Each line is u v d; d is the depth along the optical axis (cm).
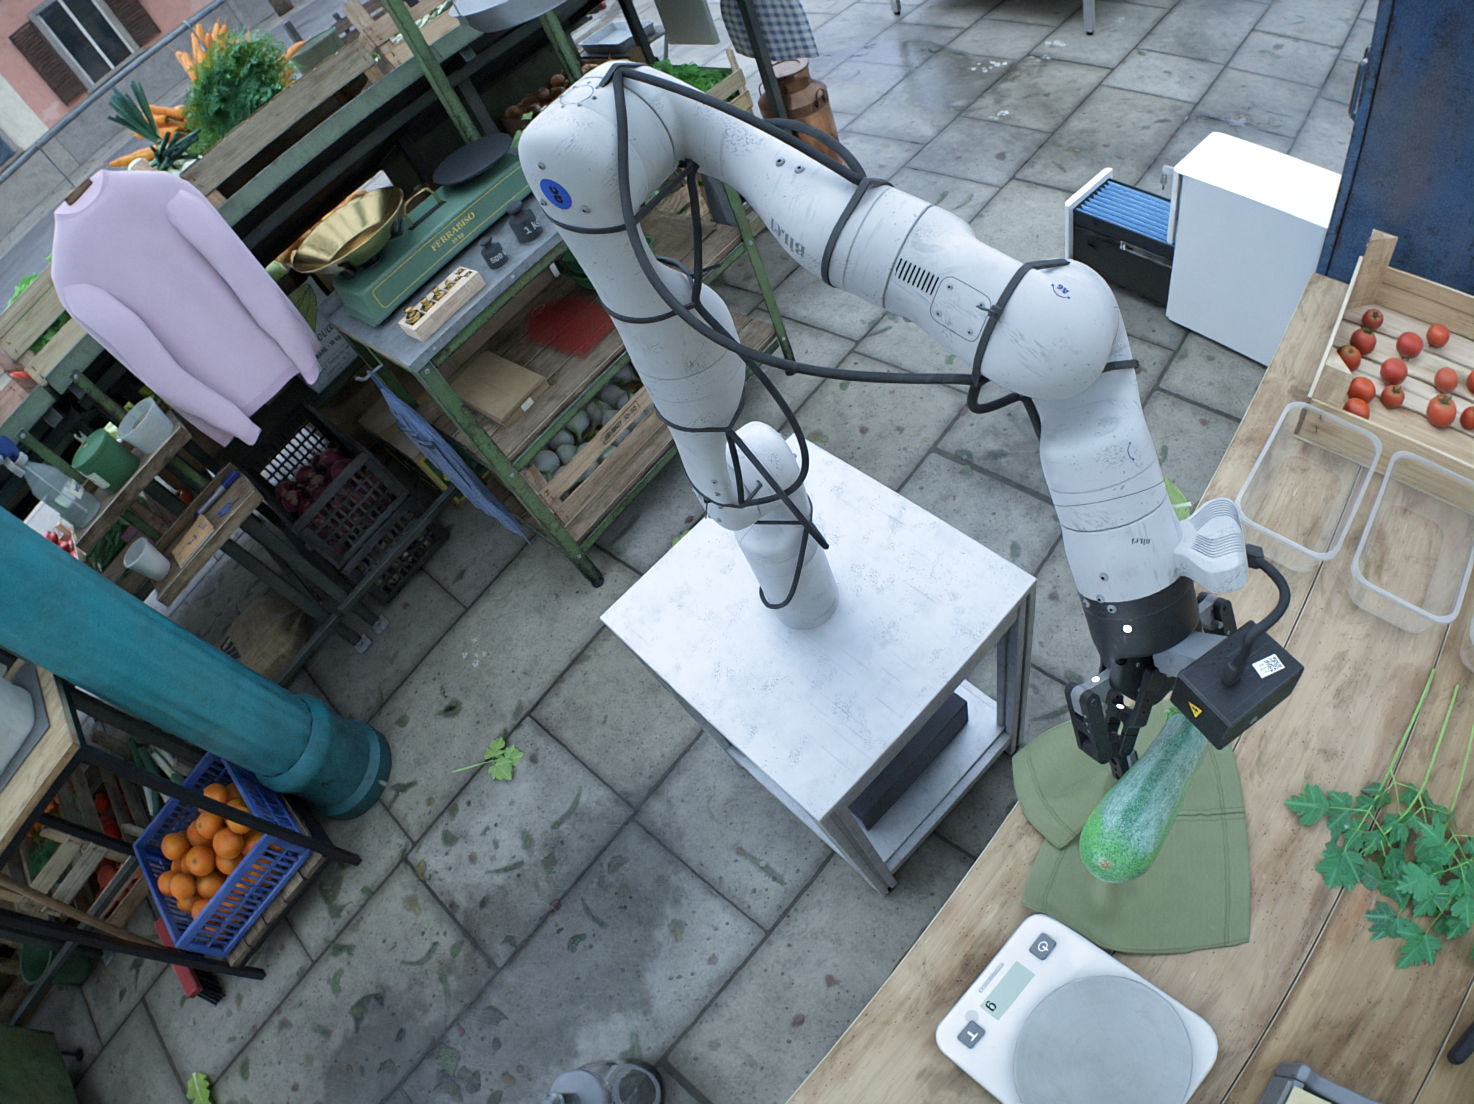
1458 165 68.7
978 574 102.8
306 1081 157.7
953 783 141.3
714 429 69.6
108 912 195.8
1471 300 73.3
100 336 121.8
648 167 47.2
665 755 178.1
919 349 220.0
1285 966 54.7
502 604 215.9
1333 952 53.8
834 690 100.5
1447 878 52.8
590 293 192.0
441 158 267.8
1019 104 275.9
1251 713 39.7
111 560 212.4
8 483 128.0
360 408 259.5
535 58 272.7
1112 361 43.7
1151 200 194.5
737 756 158.1
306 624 230.0
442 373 231.6
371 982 167.6
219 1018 172.4
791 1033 138.9
